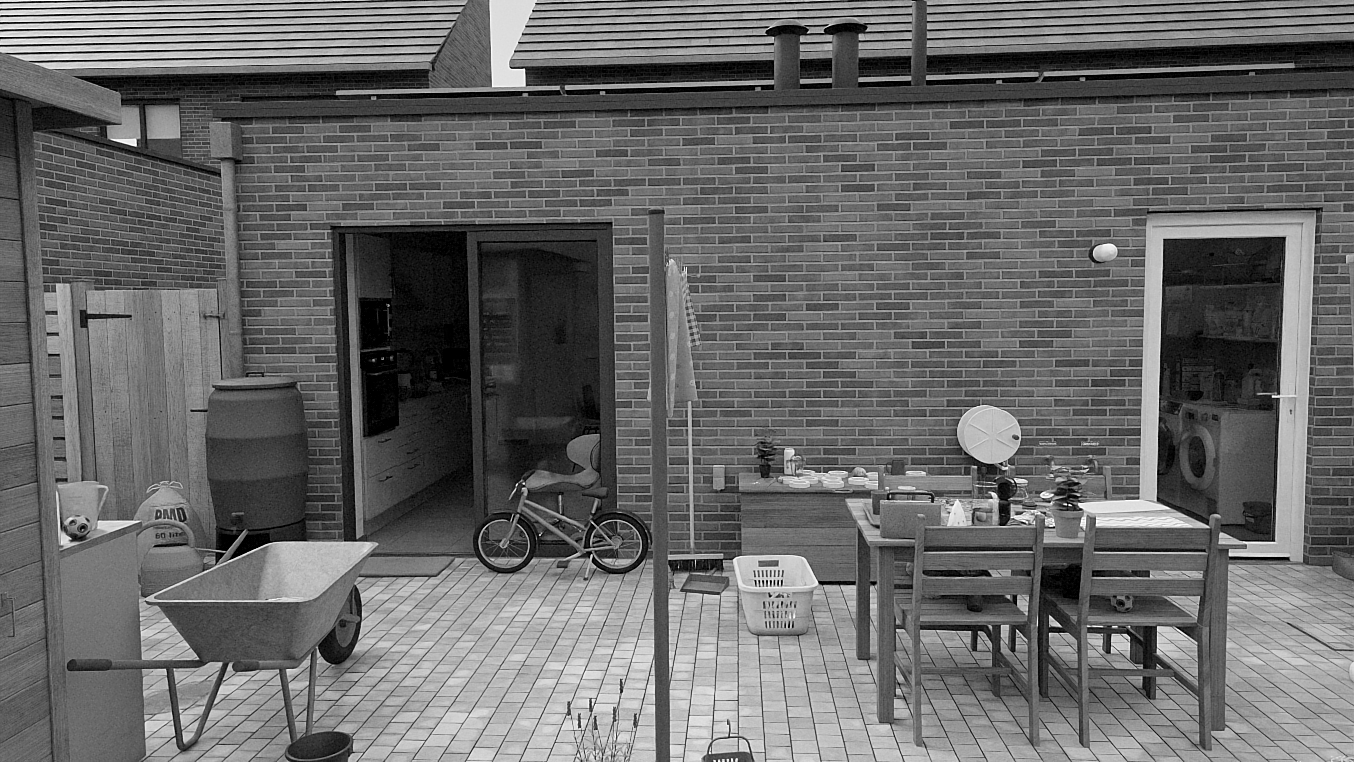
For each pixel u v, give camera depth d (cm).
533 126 596.2
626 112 591.9
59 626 303.3
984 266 585.1
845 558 547.5
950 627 423.2
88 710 321.2
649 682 411.9
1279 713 377.5
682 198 593.6
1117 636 463.7
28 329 292.1
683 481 606.9
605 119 593.0
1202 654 347.6
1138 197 576.3
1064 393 587.7
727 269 595.1
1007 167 579.8
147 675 429.6
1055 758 340.9
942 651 445.2
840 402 596.8
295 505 579.2
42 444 296.1
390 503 709.5
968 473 595.1
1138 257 578.9
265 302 615.5
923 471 596.8
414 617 502.4
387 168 604.0
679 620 492.2
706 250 595.1
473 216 602.8
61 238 682.8
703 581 559.0
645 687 406.8
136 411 626.4
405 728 370.3
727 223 593.0
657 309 287.1
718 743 354.2
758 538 549.9
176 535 579.7
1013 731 362.2
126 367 624.6
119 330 623.0
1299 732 361.1
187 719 382.2
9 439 284.6
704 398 602.1
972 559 346.2
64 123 300.1
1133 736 358.1
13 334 286.4
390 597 538.7
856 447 598.3
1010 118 577.6
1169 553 343.1
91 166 714.8
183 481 628.0
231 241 604.2
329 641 422.3
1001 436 570.7
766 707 385.2
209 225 870.6
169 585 541.8
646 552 574.1
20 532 288.7
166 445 626.9
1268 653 441.0
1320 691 398.5
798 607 464.8
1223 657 359.8
